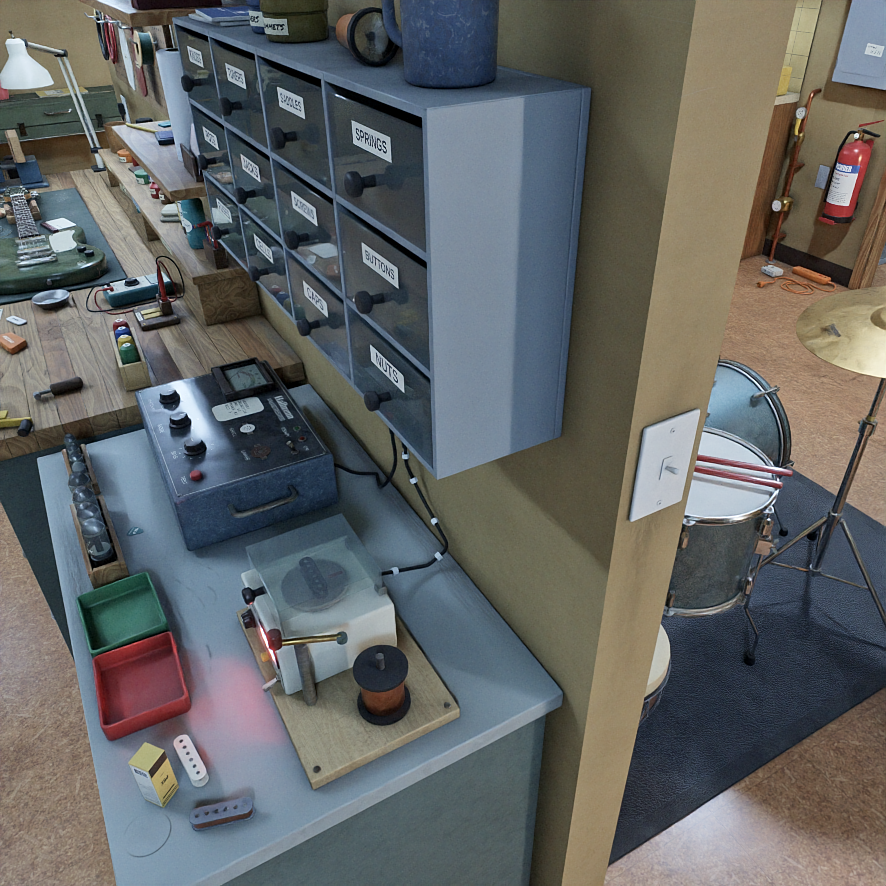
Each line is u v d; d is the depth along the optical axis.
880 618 2.184
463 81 0.603
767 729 1.892
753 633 2.146
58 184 2.848
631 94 0.575
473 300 0.655
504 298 0.671
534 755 1.053
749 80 0.557
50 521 1.284
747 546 1.729
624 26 0.561
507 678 1.002
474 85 0.610
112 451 1.454
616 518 0.762
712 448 1.853
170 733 0.942
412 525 1.260
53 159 4.827
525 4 0.652
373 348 0.794
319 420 1.532
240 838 0.832
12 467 1.486
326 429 1.504
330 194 0.772
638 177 0.594
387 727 0.923
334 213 0.776
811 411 3.112
